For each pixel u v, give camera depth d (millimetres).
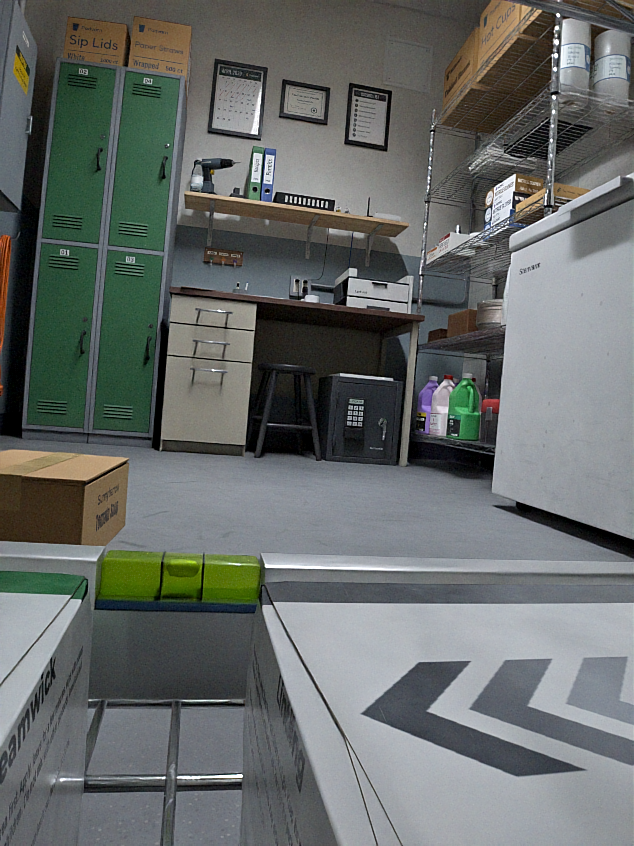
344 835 62
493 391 3209
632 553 1281
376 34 3438
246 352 2766
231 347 2752
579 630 130
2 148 2248
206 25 3248
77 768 129
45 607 117
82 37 2748
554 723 87
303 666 103
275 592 141
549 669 107
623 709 93
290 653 108
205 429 2743
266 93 3328
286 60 3342
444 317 3580
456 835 62
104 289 2765
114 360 2785
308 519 1391
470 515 1635
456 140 3556
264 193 3086
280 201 3098
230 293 2730
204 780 177
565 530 1510
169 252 2908
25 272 3051
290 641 114
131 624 211
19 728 80
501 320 2309
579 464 1421
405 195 3507
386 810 65
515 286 1789
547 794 69
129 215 2773
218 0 3255
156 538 1083
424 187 3527
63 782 112
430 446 3590
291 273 3393
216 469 2211
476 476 2767
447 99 3017
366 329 3399
